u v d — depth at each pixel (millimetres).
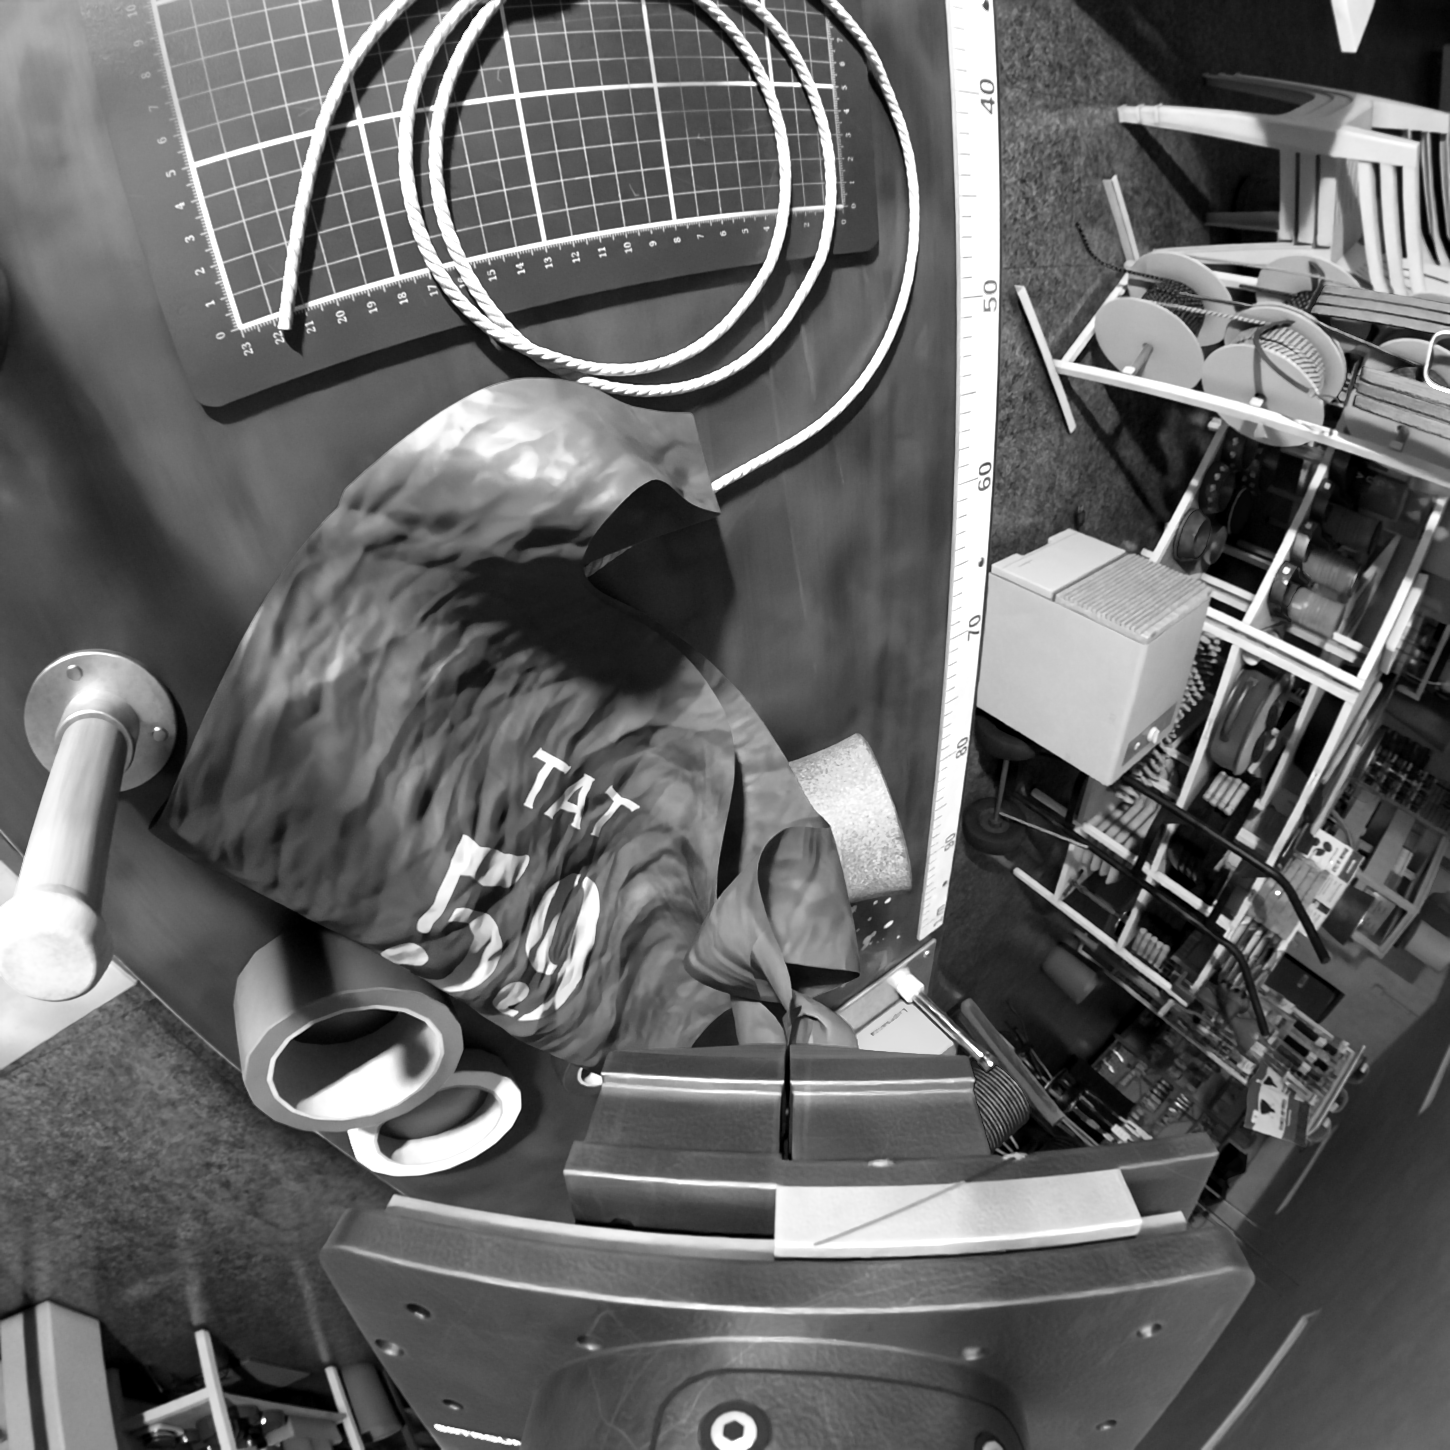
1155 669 1597
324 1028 307
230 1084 1261
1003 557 1905
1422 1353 1743
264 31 127
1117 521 2193
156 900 231
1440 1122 3439
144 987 1058
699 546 305
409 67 154
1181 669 1720
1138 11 1212
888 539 368
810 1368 54
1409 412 914
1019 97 1191
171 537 186
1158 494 2287
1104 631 1584
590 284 221
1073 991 3988
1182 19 1291
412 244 184
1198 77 1429
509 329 212
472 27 153
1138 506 2235
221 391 173
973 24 235
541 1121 445
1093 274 1578
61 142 114
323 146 152
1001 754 2087
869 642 398
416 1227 64
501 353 220
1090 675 1675
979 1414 53
